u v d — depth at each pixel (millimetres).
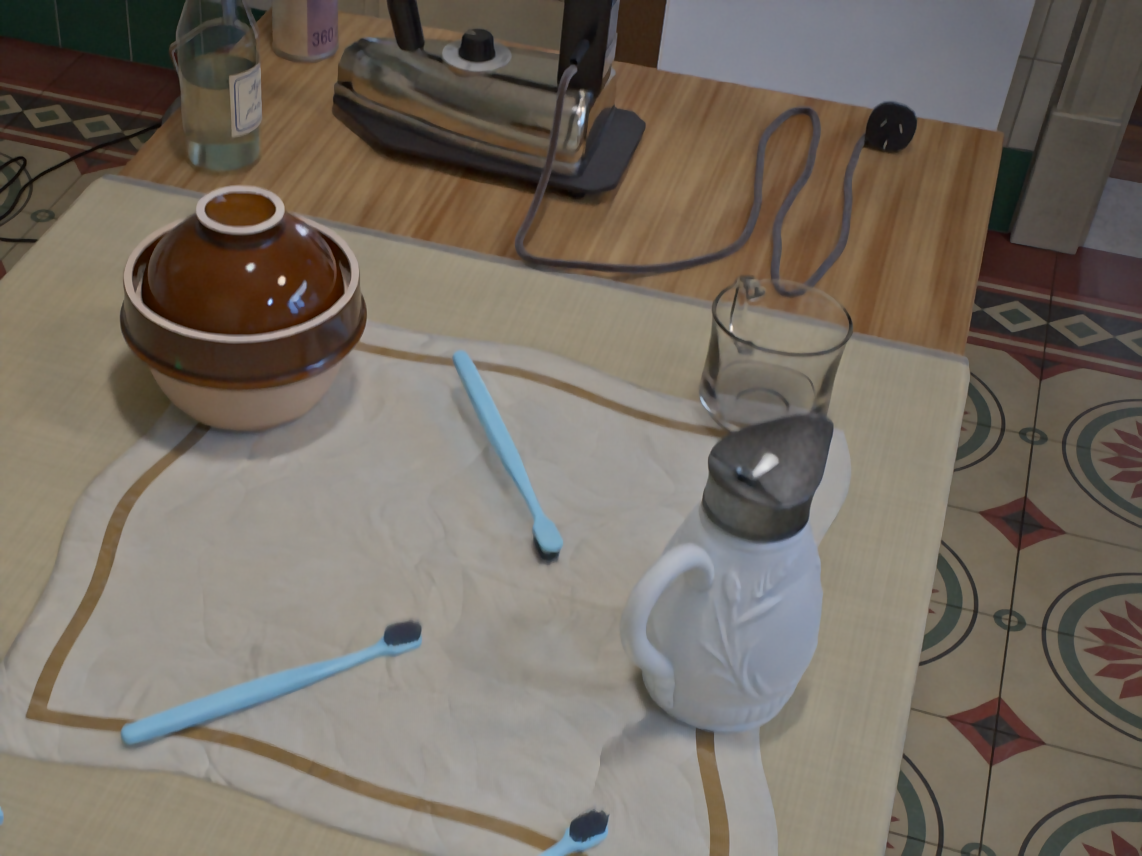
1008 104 2657
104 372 1107
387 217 1268
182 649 928
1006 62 2020
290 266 998
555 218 1271
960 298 1205
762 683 855
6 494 1018
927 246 1253
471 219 1268
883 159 1343
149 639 933
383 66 1316
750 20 1927
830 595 969
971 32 1984
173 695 903
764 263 1233
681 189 1305
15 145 2945
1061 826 1908
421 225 1261
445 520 1008
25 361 1114
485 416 1037
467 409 1085
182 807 850
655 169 1326
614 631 944
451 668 921
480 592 964
